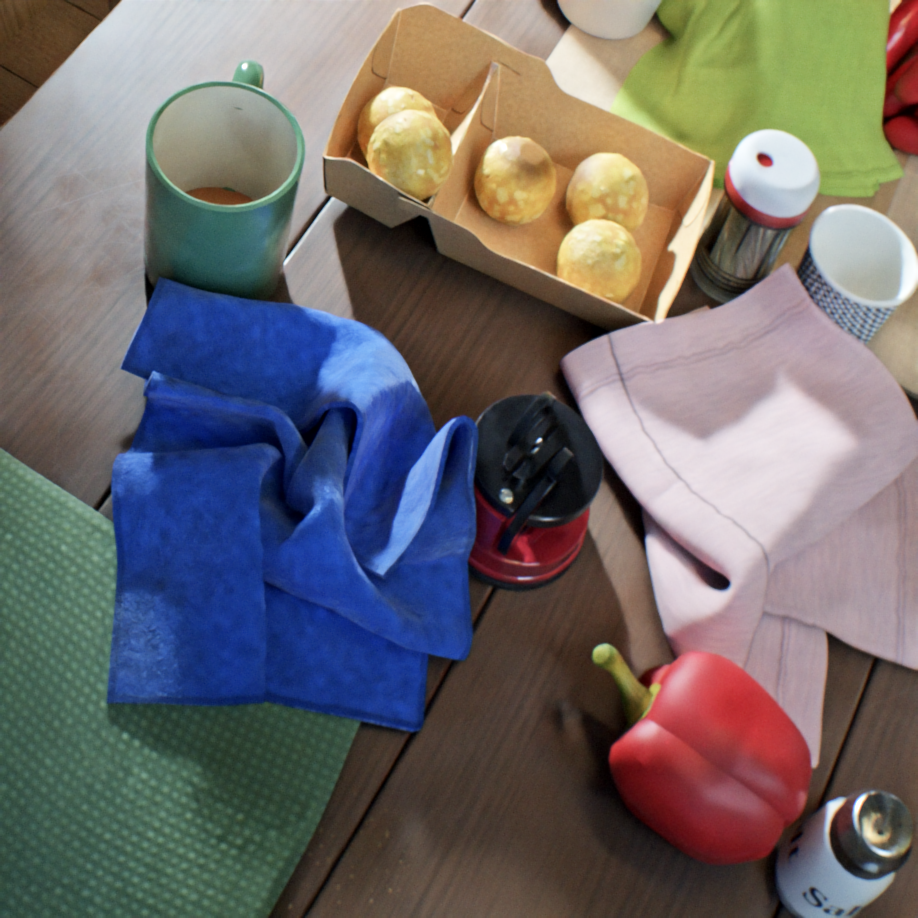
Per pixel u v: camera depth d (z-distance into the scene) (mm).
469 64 867
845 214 788
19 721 673
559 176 869
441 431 711
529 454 698
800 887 613
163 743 670
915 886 639
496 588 724
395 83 892
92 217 844
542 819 657
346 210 855
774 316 797
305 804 655
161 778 661
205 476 714
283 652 693
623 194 810
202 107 788
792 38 864
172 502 713
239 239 750
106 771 662
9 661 690
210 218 737
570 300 802
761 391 781
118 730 673
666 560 714
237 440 759
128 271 824
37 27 1976
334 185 835
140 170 865
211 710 680
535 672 698
